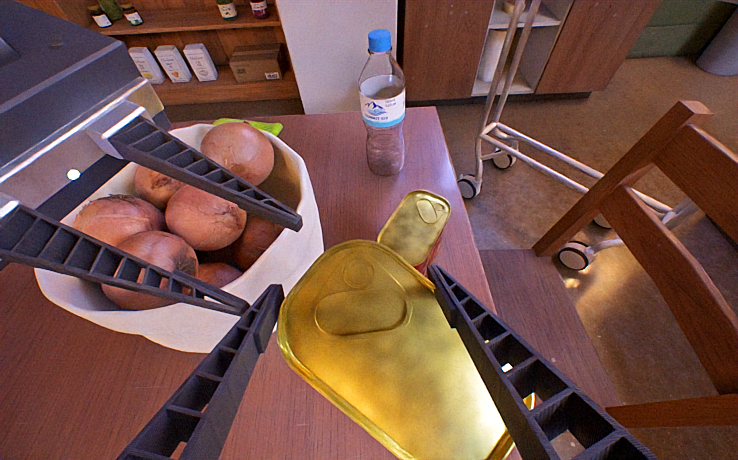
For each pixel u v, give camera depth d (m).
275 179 0.436
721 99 1.800
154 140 0.145
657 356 0.988
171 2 1.753
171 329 0.239
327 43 1.393
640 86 1.915
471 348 0.084
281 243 0.257
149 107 0.164
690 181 0.417
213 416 0.065
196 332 0.261
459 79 1.659
